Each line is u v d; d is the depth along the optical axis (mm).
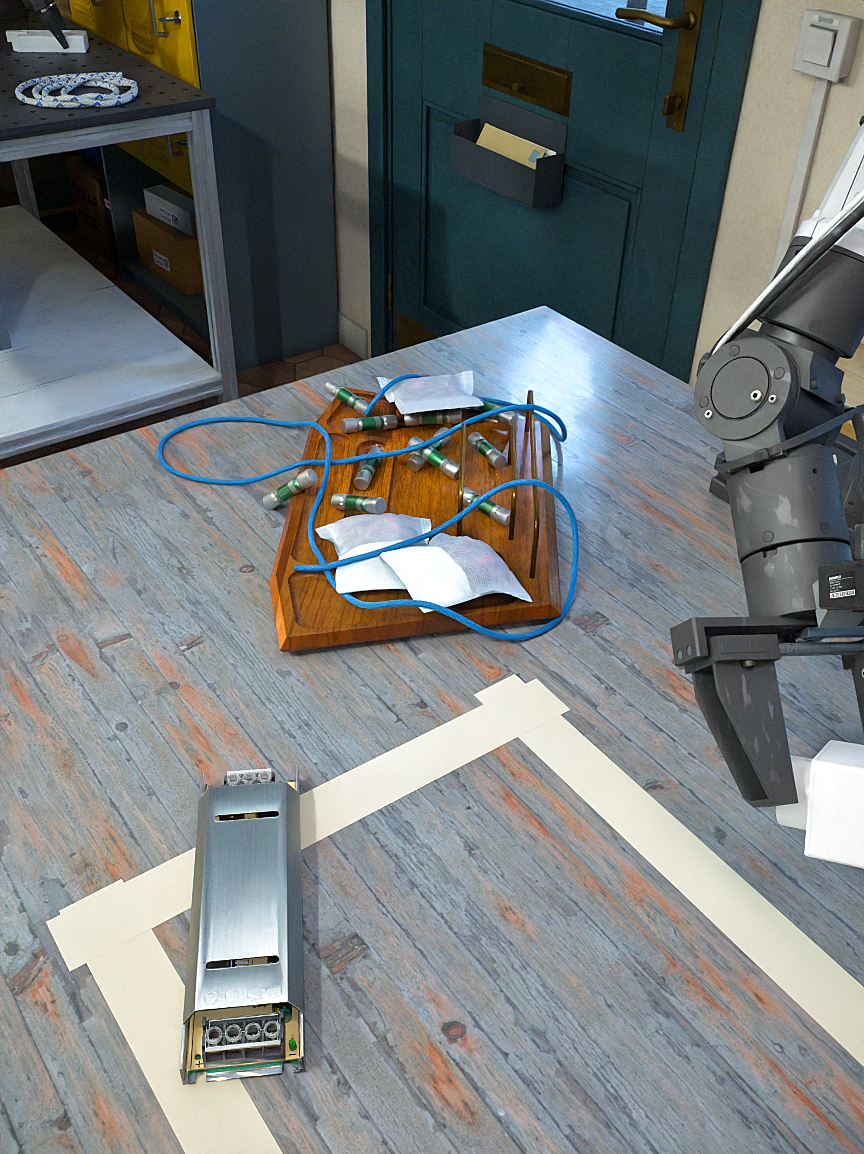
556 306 2357
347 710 753
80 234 3697
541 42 2116
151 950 606
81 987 588
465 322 2663
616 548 907
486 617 810
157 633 811
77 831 668
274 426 1048
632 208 2091
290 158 2761
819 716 760
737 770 567
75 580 857
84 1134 529
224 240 2768
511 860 658
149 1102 541
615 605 849
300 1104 542
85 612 828
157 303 3327
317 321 3064
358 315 3033
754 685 558
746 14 1714
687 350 2056
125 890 635
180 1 2440
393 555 832
